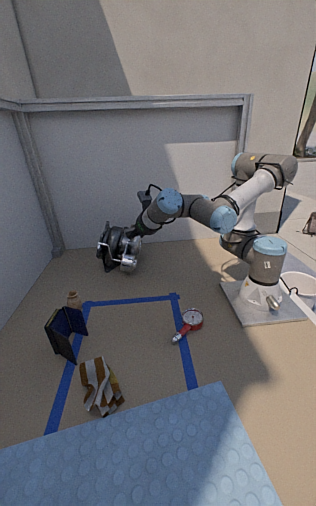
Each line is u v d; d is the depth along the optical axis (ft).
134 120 2.908
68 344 1.664
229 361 1.768
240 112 2.958
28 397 1.577
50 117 2.792
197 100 2.796
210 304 2.362
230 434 1.333
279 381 1.614
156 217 1.887
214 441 1.306
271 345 1.886
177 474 1.185
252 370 1.695
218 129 3.069
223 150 3.204
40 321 2.230
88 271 3.030
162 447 1.290
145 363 1.779
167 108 2.875
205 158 3.228
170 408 1.471
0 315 2.157
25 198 2.784
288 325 2.072
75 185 3.202
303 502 1.087
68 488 1.153
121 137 2.983
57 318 1.854
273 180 1.721
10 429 1.406
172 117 2.940
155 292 2.575
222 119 3.017
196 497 1.108
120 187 3.285
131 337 2.013
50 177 3.115
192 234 3.779
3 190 2.362
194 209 1.799
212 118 2.998
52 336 1.775
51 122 2.818
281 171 1.704
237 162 2.075
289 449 1.269
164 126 2.979
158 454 1.262
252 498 1.098
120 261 2.808
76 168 3.099
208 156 3.220
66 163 3.055
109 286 2.710
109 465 1.228
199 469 1.200
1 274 2.220
